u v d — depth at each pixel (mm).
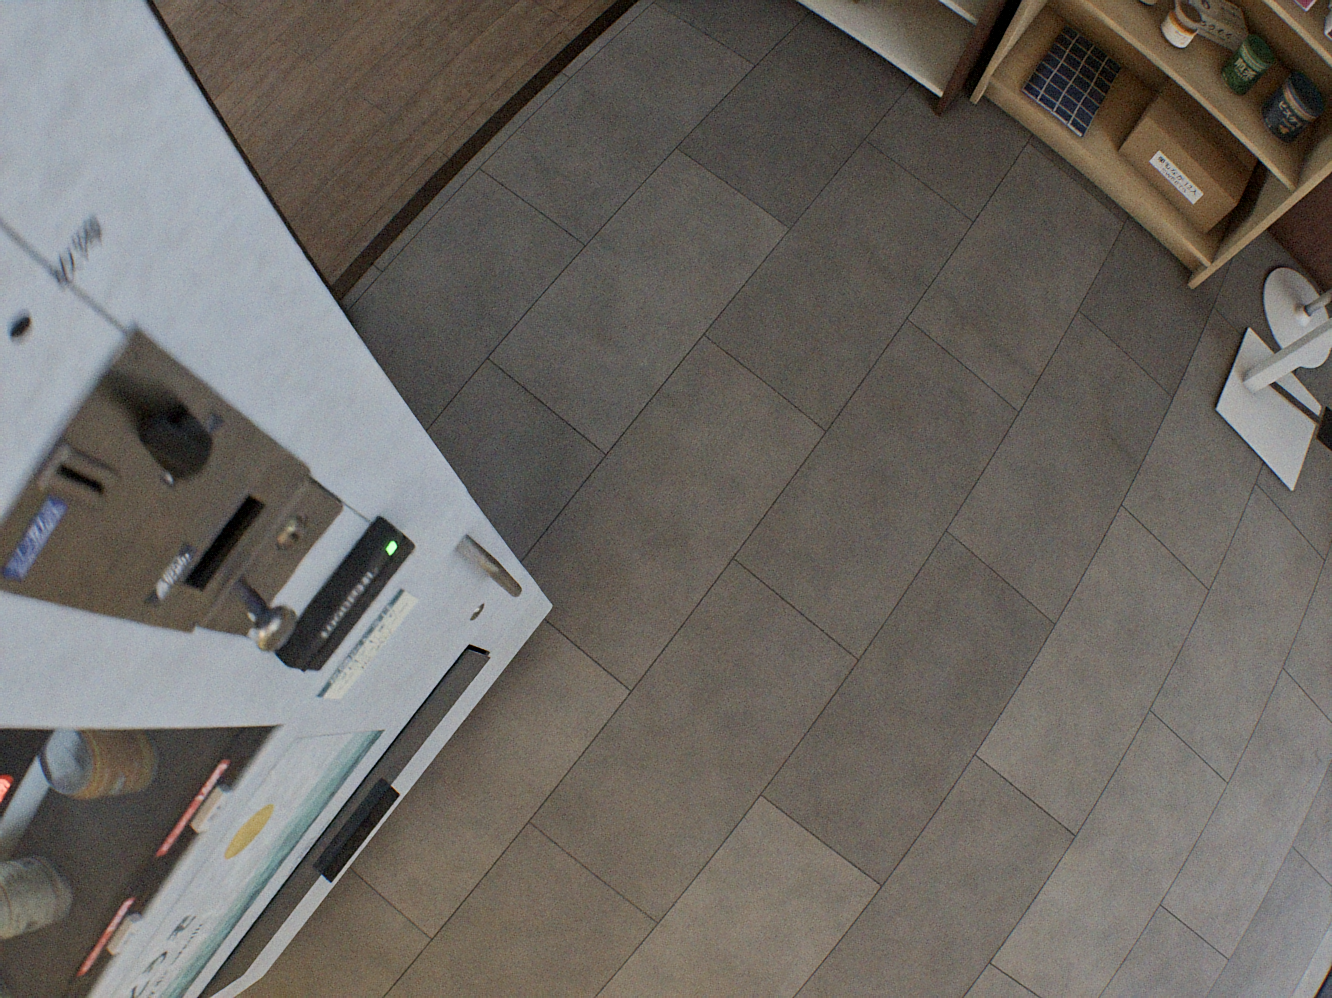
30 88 156
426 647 902
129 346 249
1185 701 1636
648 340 1765
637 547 1678
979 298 1811
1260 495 1741
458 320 1764
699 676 1630
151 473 302
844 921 1535
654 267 1800
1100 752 1612
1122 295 1831
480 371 1742
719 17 1952
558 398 1735
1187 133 1626
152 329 258
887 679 1637
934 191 1865
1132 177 1771
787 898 1544
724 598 1662
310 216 1810
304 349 354
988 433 1747
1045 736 1618
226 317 292
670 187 1842
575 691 1618
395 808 1559
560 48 1918
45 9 144
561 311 1774
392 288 1776
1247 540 1717
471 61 1905
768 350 1769
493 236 1806
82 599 301
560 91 1890
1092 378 1783
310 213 1811
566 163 1848
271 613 433
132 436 278
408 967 1491
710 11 1955
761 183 1851
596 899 1535
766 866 1557
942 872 1558
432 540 689
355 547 546
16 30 140
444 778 1575
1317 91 1296
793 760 1601
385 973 1486
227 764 583
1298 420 1772
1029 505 1718
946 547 1694
